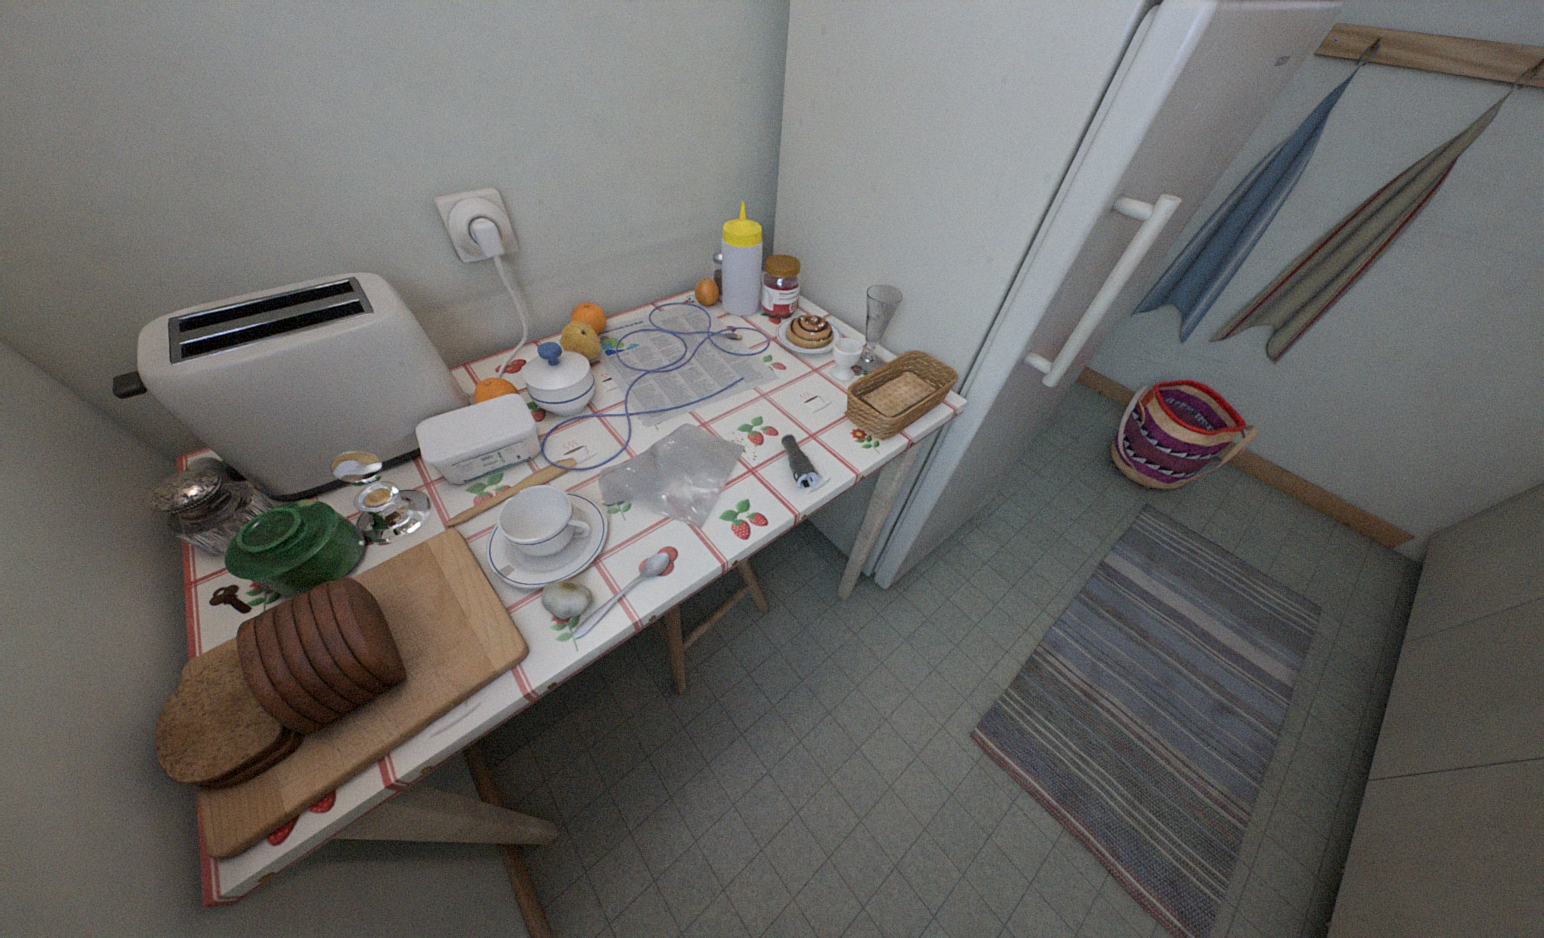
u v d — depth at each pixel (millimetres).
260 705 355
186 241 514
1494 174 1132
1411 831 869
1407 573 1507
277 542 456
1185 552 1506
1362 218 1285
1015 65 538
